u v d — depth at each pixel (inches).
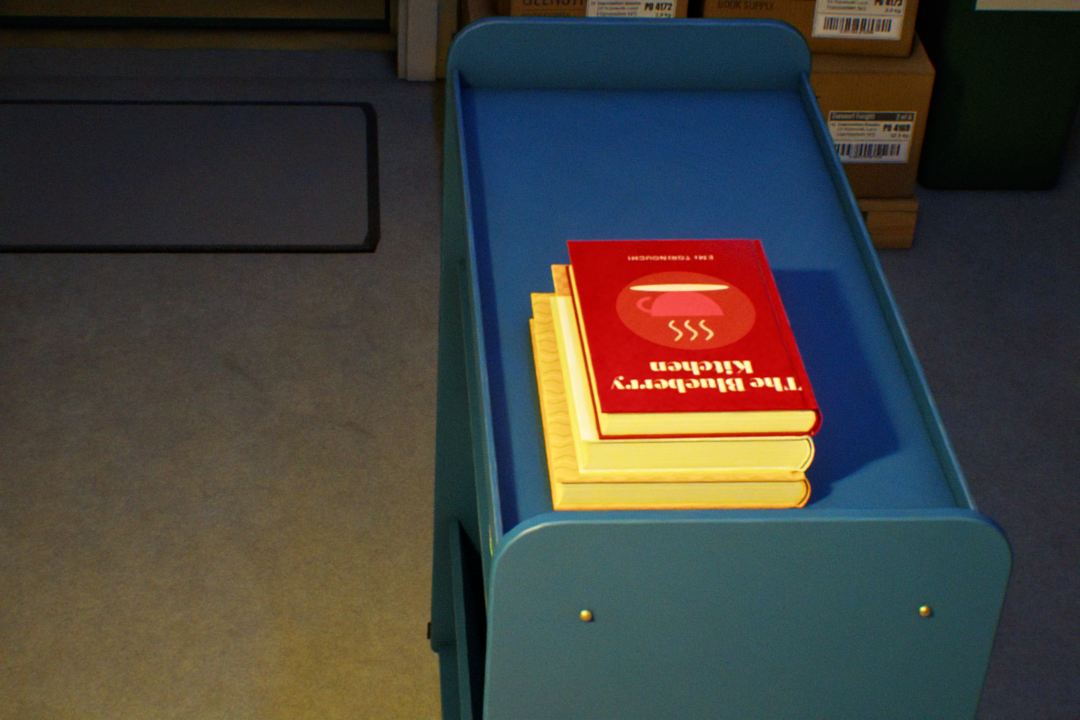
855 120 137.61
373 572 113.40
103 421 123.56
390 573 113.39
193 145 150.91
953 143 148.02
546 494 61.80
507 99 82.21
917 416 65.82
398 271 138.47
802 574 57.86
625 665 59.49
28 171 146.86
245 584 112.16
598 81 83.15
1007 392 129.91
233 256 139.15
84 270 136.98
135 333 131.24
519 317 69.51
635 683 59.94
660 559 57.20
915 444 64.60
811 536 57.06
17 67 160.10
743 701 60.66
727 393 60.38
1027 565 116.20
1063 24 142.68
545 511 61.14
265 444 122.38
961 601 58.86
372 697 105.50
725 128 80.99
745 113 82.08
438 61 160.65
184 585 111.89
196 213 143.16
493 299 70.35
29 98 156.09
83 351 129.39
